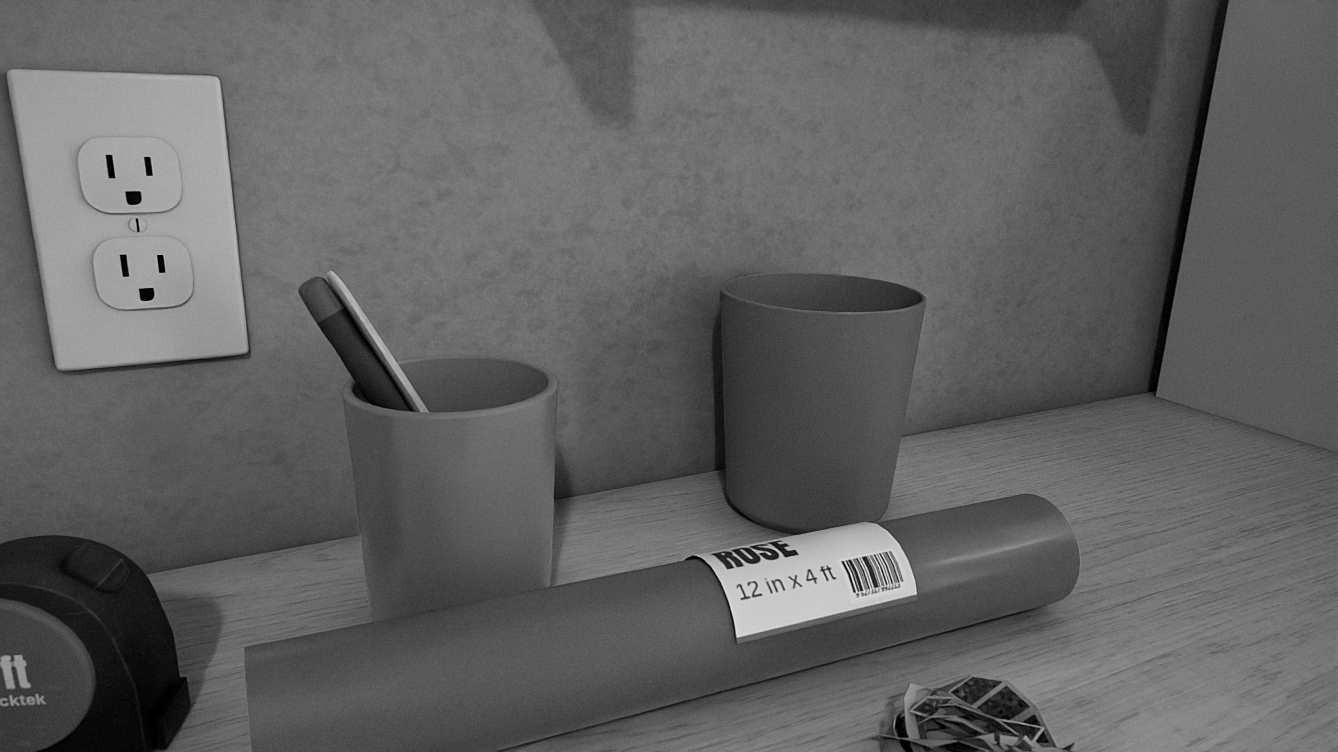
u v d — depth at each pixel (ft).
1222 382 2.101
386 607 1.124
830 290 1.630
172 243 1.204
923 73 1.725
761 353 1.385
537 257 1.466
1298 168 1.909
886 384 1.388
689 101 1.518
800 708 1.051
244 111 1.222
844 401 1.372
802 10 1.571
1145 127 2.049
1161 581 1.360
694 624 0.989
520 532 1.114
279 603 1.238
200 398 1.289
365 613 1.220
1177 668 1.146
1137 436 1.971
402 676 0.870
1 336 1.162
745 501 1.494
